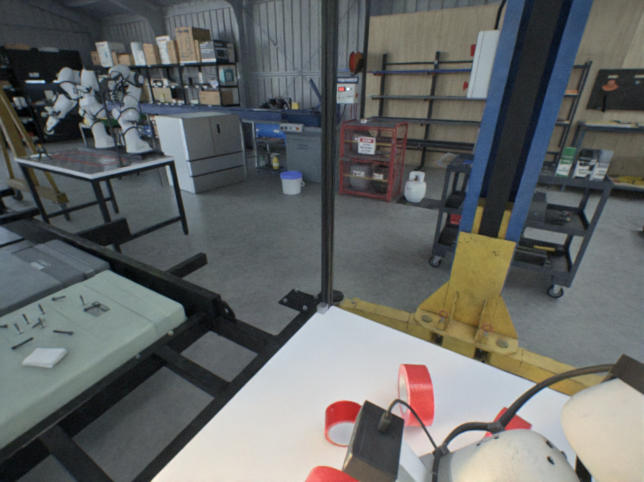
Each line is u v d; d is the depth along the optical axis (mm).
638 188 4138
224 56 6909
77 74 2858
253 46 7137
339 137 6927
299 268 2736
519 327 2067
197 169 4455
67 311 1345
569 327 2064
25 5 8096
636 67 4131
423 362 885
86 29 9307
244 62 7220
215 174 4700
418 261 2831
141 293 1458
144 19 8385
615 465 226
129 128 2927
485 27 4749
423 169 5782
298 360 893
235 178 4996
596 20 4150
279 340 1284
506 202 1540
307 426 722
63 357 1119
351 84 4620
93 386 1098
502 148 1462
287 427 720
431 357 901
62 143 8503
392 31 5390
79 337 1207
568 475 255
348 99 4720
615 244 3103
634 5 3939
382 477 293
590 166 2295
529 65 1302
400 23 5285
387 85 5763
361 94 6082
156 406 1577
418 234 3330
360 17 5559
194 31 6840
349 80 4661
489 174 1698
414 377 687
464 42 4947
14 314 1333
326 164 878
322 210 938
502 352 1668
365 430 320
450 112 5417
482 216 1621
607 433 233
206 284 2527
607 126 4064
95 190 2496
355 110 6541
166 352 1234
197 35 6920
